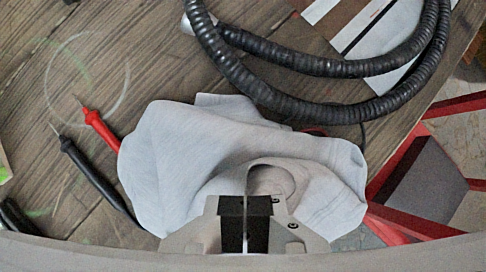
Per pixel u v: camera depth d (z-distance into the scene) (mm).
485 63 1143
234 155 236
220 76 274
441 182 914
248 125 242
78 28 272
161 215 250
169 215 243
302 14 276
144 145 242
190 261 79
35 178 265
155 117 231
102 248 82
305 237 99
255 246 119
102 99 270
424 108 277
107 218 266
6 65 268
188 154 236
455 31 282
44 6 271
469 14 285
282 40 276
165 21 274
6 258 71
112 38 272
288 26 277
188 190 244
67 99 269
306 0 277
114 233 266
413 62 278
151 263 77
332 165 259
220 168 245
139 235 266
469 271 64
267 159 200
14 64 268
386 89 276
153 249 266
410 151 983
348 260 76
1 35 269
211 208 119
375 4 279
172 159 234
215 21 255
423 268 69
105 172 268
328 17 276
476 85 1193
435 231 499
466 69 1193
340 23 277
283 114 253
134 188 247
